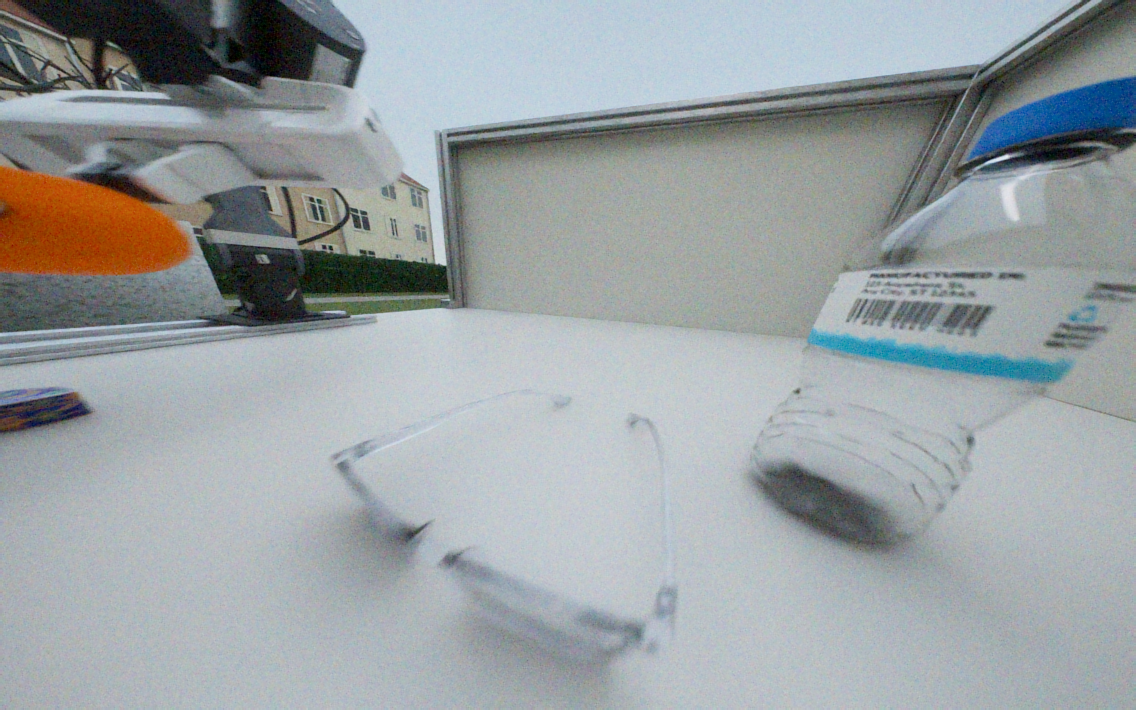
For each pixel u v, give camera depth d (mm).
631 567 93
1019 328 70
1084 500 139
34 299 1376
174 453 135
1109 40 313
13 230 88
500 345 398
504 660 68
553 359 341
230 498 111
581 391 243
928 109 468
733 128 550
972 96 426
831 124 508
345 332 426
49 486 112
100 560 86
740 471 146
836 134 511
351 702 60
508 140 668
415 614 76
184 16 125
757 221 592
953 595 90
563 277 766
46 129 133
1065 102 68
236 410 179
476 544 98
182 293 1755
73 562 85
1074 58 339
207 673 63
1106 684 70
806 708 63
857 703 64
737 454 161
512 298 838
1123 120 65
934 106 465
